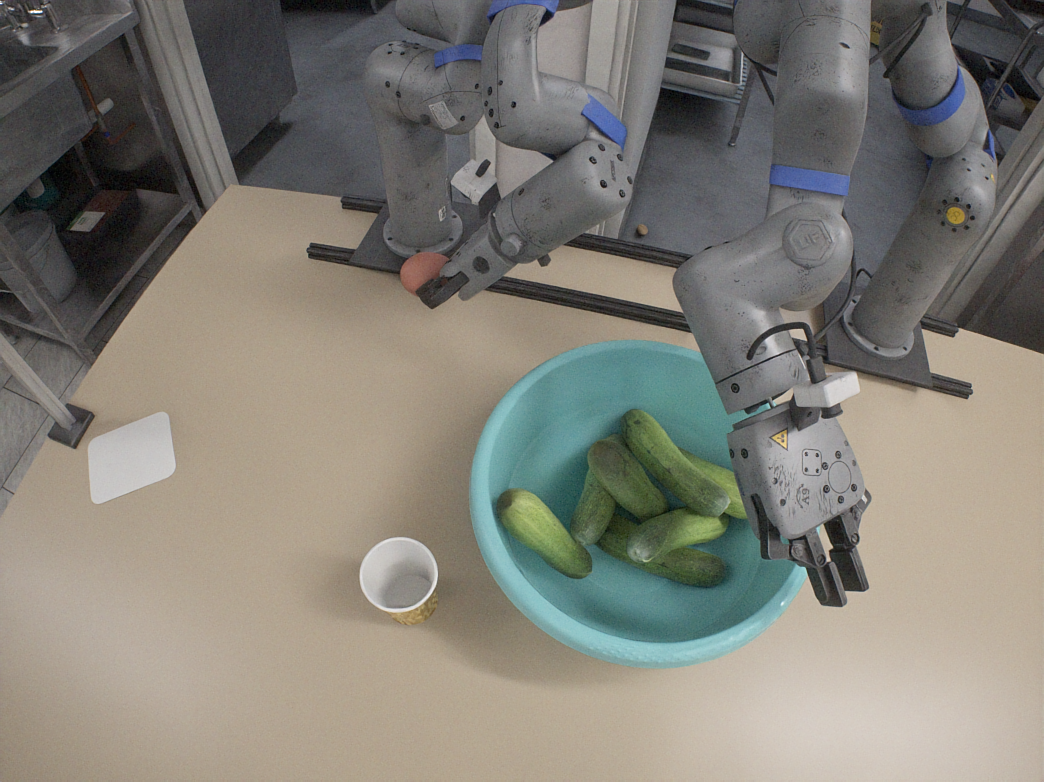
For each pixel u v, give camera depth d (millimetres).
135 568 648
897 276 750
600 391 718
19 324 1600
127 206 1863
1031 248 1161
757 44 530
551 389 676
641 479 619
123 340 847
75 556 647
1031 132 1068
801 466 457
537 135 526
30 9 1279
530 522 563
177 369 819
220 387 804
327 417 783
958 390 823
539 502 573
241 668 594
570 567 634
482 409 798
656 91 2080
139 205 1903
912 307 763
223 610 630
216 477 725
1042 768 529
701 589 662
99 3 1343
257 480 726
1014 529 706
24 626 587
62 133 1346
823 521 456
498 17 512
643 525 610
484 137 1503
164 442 748
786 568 551
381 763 549
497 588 664
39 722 527
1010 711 566
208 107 1766
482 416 792
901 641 626
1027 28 1740
